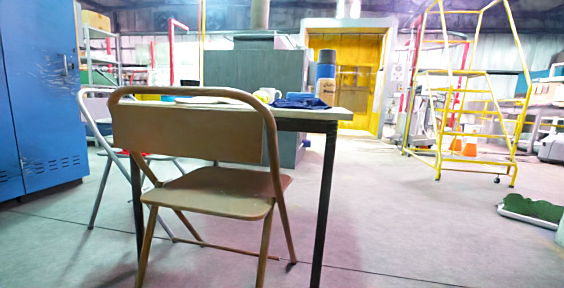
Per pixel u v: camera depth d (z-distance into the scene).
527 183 2.325
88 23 2.803
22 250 1.017
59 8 1.475
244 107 0.701
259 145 0.499
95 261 0.979
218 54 2.407
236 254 1.077
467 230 1.372
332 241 1.214
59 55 1.503
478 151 4.019
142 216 0.912
